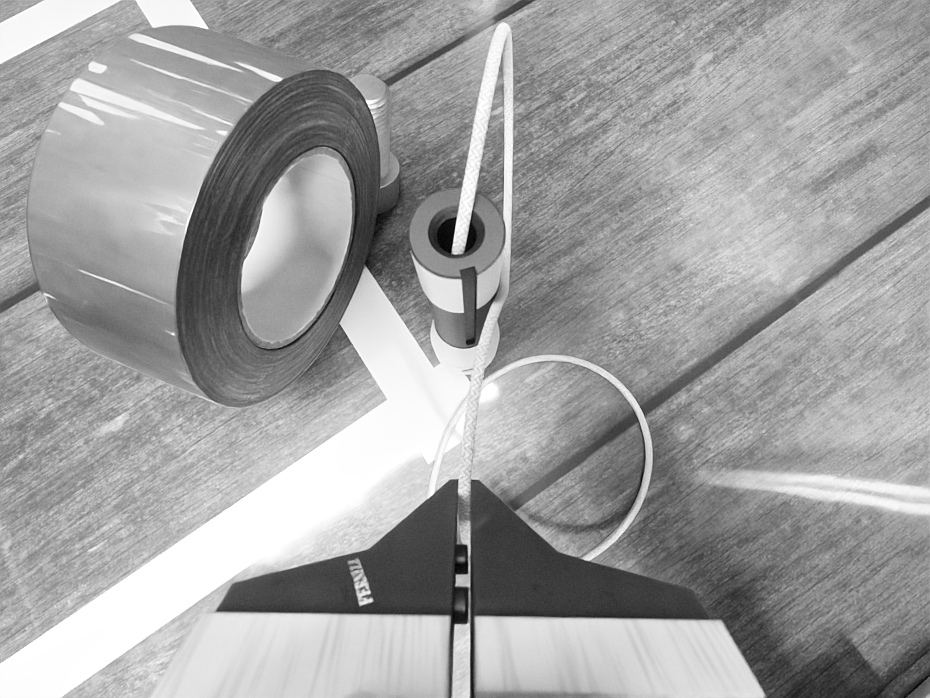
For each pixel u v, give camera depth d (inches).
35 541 8.93
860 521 8.78
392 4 11.52
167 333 5.26
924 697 7.90
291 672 2.44
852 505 8.84
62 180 4.91
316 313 8.54
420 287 9.92
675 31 11.22
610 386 9.40
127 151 4.84
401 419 9.31
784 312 9.67
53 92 11.12
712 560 8.67
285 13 11.51
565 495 8.96
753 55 11.04
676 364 9.47
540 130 10.69
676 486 8.96
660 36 11.19
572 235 10.12
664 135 10.61
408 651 2.56
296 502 9.00
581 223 10.18
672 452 9.10
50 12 11.62
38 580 8.78
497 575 3.25
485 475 9.06
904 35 11.09
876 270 9.84
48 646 8.52
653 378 9.42
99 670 8.43
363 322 9.75
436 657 2.53
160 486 9.11
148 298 5.08
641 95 10.85
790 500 8.88
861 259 9.90
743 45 11.10
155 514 9.00
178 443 9.29
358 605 2.95
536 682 2.41
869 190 10.24
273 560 8.79
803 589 8.54
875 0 11.32
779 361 9.45
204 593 8.68
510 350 9.59
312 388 9.48
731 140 10.56
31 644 8.53
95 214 4.91
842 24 11.19
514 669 2.47
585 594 3.06
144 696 8.33
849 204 10.17
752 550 8.70
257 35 11.38
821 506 8.84
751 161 10.44
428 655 2.54
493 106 10.85
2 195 10.55
